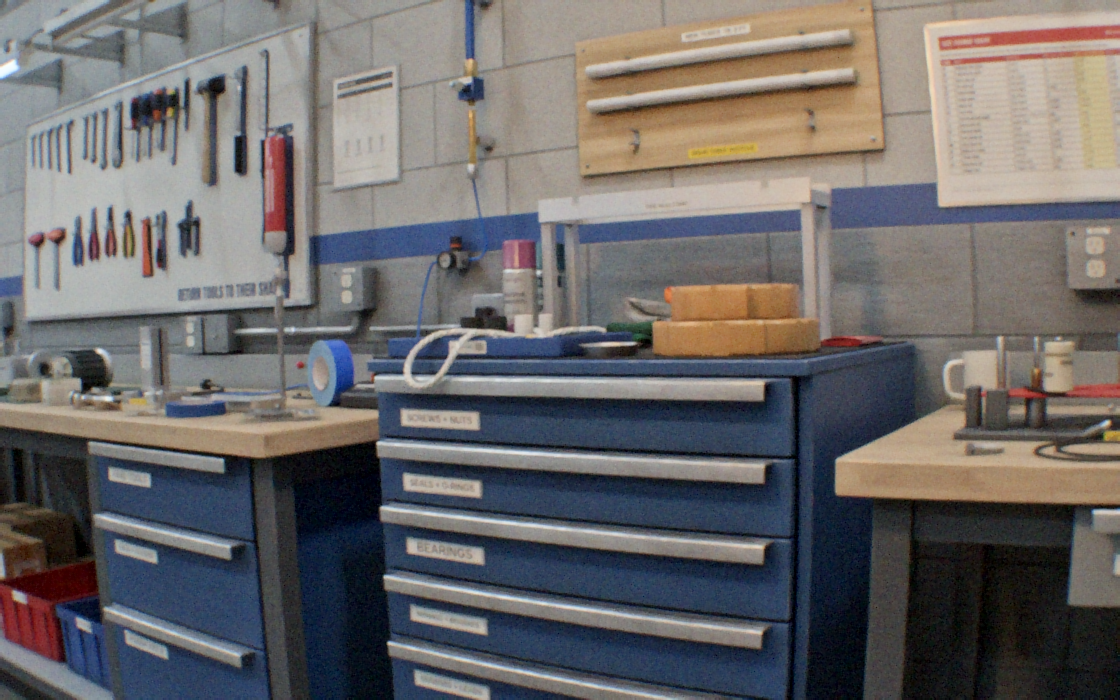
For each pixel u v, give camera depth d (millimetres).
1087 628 1606
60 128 3383
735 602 1350
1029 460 1053
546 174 2234
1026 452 1112
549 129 2224
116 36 3147
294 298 2675
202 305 2906
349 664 1924
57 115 3400
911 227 1786
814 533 1317
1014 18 1636
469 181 2353
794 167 1912
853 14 1808
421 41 2420
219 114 2838
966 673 1645
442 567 1639
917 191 1775
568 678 1478
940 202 1748
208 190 2874
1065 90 1594
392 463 1689
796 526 1814
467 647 1619
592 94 2144
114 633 2053
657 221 2086
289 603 1731
